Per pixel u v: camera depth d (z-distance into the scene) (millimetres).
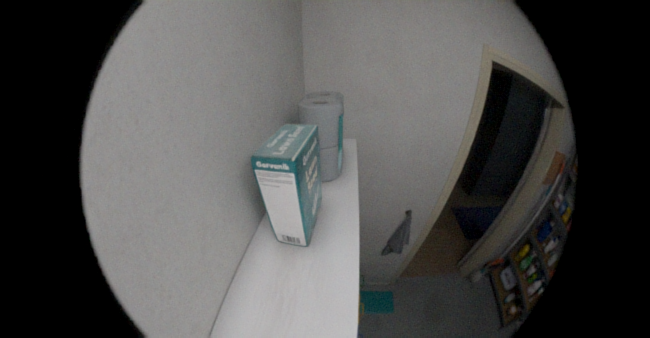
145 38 73
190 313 132
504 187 2352
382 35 497
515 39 344
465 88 540
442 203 869
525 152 1906
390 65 552
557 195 697
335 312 202
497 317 889
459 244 1840
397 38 494
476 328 907
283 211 247
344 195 415
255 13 235
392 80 581
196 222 174
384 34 494
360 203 937
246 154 288
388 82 587
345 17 477
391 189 859
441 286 1433
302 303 213
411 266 1695
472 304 1157
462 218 2193
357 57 553
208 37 154
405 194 867
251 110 290
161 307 93
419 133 679
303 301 216
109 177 67
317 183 323
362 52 541
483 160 2239
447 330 1014
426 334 1042
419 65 533
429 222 964
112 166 71
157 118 115
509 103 1603
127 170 87
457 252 1749
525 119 1632
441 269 1603
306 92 646
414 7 417
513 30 323
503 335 631
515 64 409
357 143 743
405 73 559
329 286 237
